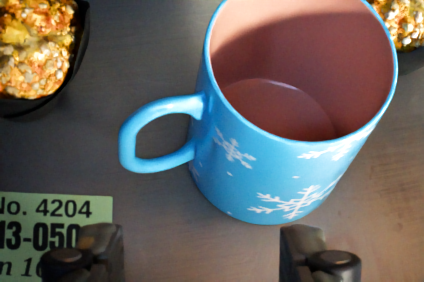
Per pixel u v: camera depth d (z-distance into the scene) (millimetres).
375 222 488
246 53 479
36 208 456
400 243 484
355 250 477
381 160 509
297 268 215
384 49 414
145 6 535
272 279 461
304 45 474
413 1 469
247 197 440
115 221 462
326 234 480
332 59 469
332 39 456
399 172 507
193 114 404
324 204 489
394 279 472
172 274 452
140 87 506
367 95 443
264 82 513
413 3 469
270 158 389
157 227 464
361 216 489
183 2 541
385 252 480
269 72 507
